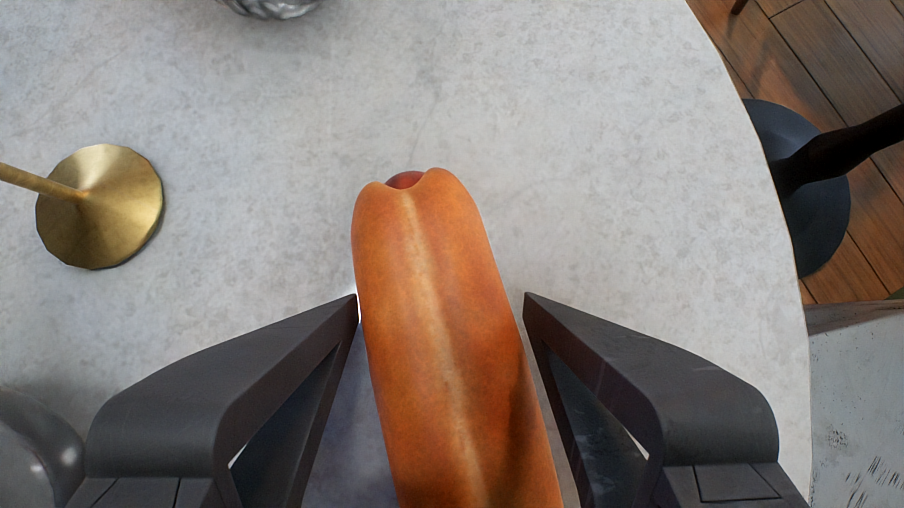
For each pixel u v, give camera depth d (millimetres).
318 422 112
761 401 72
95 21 175
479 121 171
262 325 156
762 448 70
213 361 86
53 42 173
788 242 165
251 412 77
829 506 336
